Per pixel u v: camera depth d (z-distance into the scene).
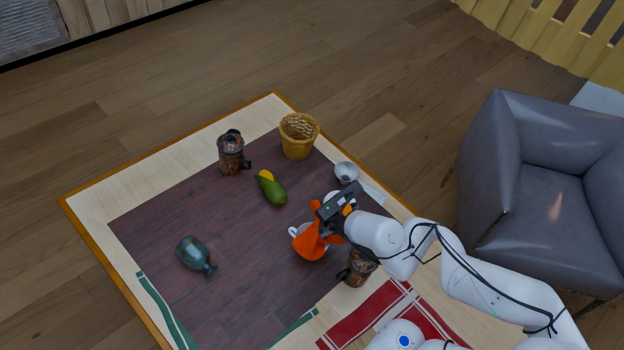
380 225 0.881
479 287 0.737
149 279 1.185
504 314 0.702
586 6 0.228
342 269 1.274
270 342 1.128
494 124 1.820
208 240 1.278
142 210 1.308
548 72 3.314
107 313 1.843
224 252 1.261
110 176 1.368
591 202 1.899
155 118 2.526
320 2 3.480
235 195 1.383
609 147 1.922
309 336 1.152
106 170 2.269
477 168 1.871
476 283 0.744
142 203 1.322
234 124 1.567
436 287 1.286
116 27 2.899
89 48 2.807
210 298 1.176
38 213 2.075
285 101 1.672
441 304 1.256
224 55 2.939
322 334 1.160
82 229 1.249
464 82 3.106
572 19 0.235
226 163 1.370
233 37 3.068
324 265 1.278
